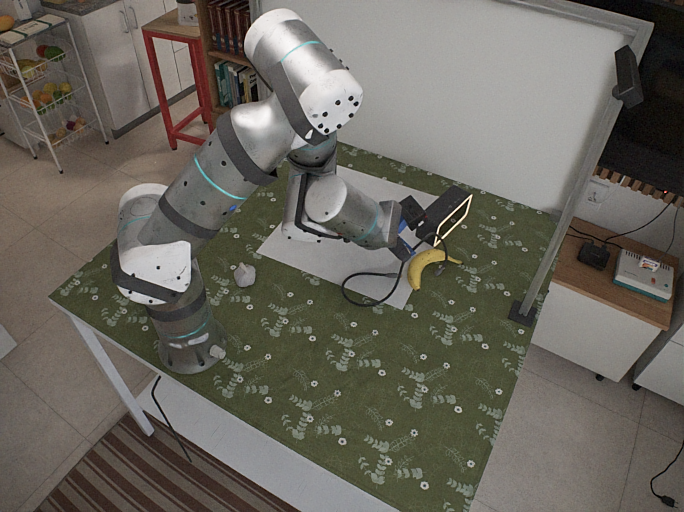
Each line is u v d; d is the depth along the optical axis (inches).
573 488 67.51
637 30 39.89
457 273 50.91
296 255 52.33
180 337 39.45
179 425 64.58
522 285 49.88
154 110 134.50
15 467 67.75
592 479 68.34
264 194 59.23
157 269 29.84
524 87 49.59
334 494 58.85
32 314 87.35
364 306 47.64
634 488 67.19
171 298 31.96
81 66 109.67
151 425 71.02
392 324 46.36
